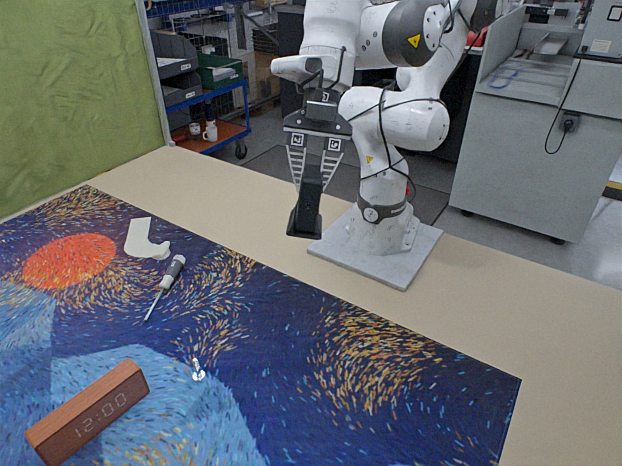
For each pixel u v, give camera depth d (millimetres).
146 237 1136
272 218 1215
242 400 737
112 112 1412
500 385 757
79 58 1267
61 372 785
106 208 1264
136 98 1480
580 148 2064
